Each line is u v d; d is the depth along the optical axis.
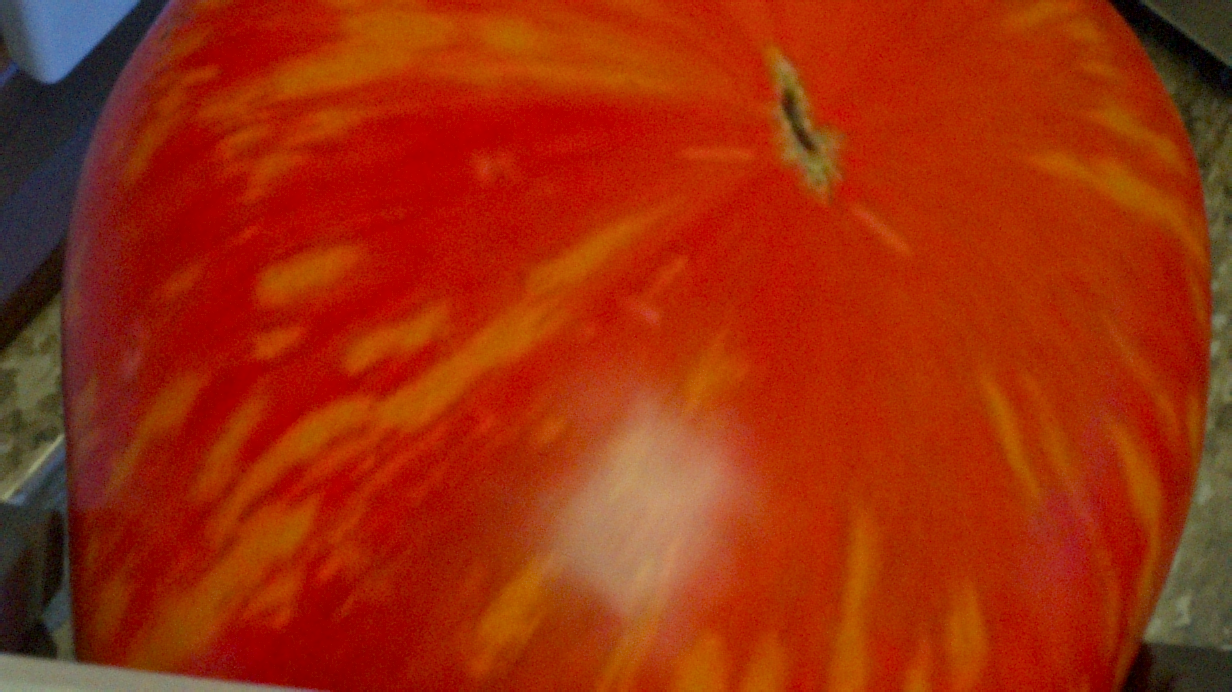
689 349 0.128
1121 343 0.141
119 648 0.139
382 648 0.126
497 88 0.134
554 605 0.124
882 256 0.133
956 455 0.131
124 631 0.138
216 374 0.134
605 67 0.135
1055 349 0.137
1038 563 0.134
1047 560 0.134
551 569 0.125
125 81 0.155
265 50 0.141
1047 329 0.137
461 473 0.126
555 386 0.127
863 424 0.129
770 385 0.128
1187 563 0.466
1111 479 0.139
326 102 0.136
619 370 0.127
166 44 0.150
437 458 0.126
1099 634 0.139
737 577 0.125
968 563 0.130
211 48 0.144
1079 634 0.137
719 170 0.133
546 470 0.125
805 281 0.131
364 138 0.134
